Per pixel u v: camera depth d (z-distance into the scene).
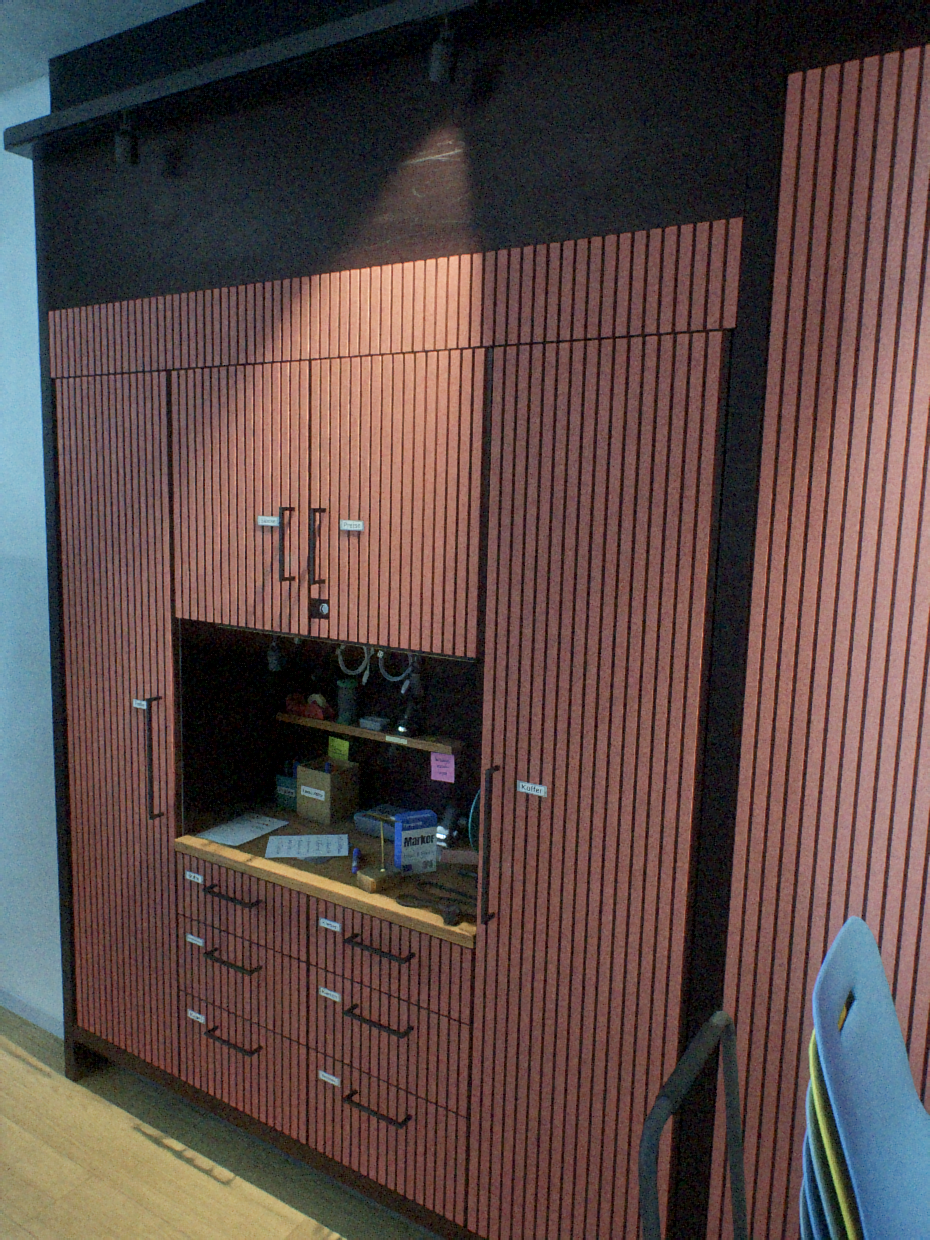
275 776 2.742
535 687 1.806
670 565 1.633
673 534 1.624
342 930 2.149
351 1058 2.182
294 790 2.670
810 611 1.513
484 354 1.791
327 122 1.934
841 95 1.417
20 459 2.833
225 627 2.380
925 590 1.419
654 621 1.660
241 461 2.167
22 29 2.323
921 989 1.482
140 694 2.454
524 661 1.813
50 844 2.960
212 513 2.243
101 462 2.441
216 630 2.487
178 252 2.208
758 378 1.520
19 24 2.298
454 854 2.382
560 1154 1.887
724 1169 1.704
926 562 1.414
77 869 2.691
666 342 1.596
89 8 2.212
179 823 2.447
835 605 1.498
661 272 1.595
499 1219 1.995
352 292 1.944
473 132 1.754
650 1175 1.219
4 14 2.252
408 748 2.579
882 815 1.486
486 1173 1.995
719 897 1.649
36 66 2.527
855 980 1.314
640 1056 1.766
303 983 2.236
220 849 2.374
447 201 1.800
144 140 2.231
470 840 2.244
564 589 1.750
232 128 2.077
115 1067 2.894
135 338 2.323
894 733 1.464
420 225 1.838
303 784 2.606
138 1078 2.836
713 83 1.510
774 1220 1.655
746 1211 1.682
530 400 1.755
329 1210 2.341
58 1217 2.295
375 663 2.611
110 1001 2.669
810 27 1.425
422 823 2.240
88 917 2.685
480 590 1.859
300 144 1.978
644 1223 1.228
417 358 1.874
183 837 2.448
